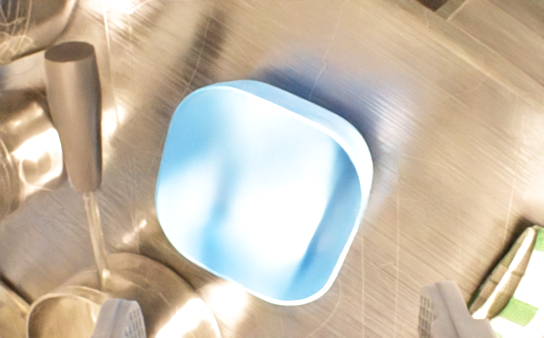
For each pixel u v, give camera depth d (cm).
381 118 29.3
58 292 33.8
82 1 33.3
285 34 29.5
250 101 30.8
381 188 30.7
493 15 39.8
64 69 24.7
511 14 45.0
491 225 29.2
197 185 33.0
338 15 28.2
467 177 28.8
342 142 25.6
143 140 35.3
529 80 28.6
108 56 34.0
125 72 34.0
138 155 35.8
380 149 29.9
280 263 32.4
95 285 34.5
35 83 37.0
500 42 33.1
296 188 32.0
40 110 37.0
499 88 26.6
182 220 32.1
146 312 33.9
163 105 33.8
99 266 32.6
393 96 28.7
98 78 26.3
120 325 17.5
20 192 35.0
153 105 34.1
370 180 27.6
